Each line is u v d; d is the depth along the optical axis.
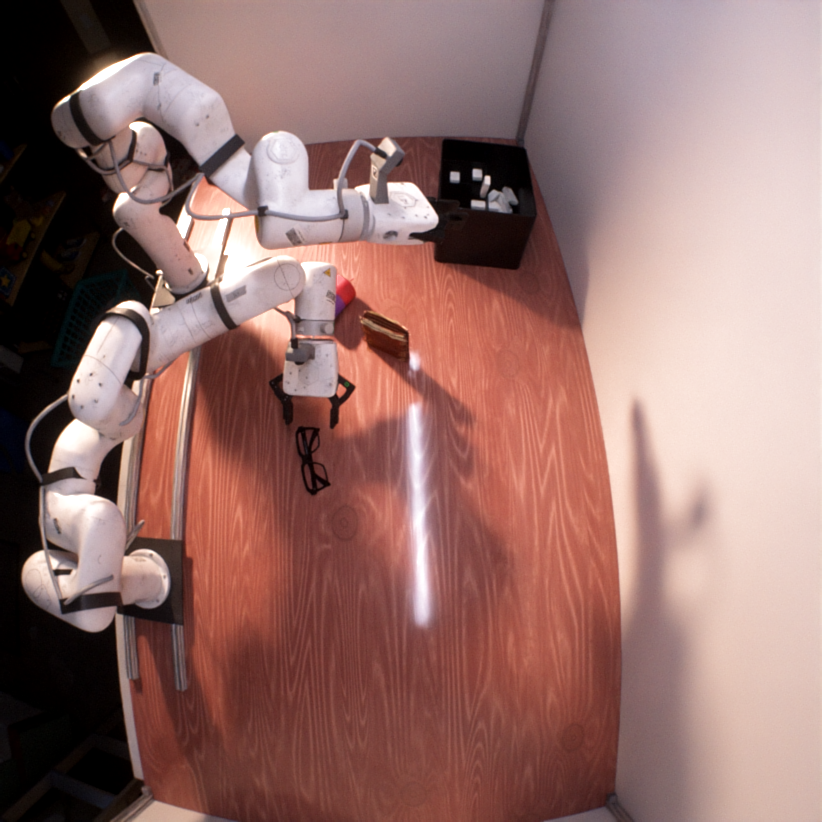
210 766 0.590
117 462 1.683
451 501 0.772
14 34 1.241
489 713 0.638
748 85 0.261
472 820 0.554
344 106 0.992
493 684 0.658
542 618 0.696
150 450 0.810
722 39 0.264
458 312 0.901
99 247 2.145
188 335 0.582
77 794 0.723
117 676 1.354
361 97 0.966
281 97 0.933
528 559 0.733
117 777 1.166
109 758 1.199
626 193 0.603
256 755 0.606
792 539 0.300
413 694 0.655
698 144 0.385
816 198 0.230
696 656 0.436
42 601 0.395
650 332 0.602
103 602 0.424
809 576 0.266
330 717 0.640
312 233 0.468
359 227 0.492
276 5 0.649
